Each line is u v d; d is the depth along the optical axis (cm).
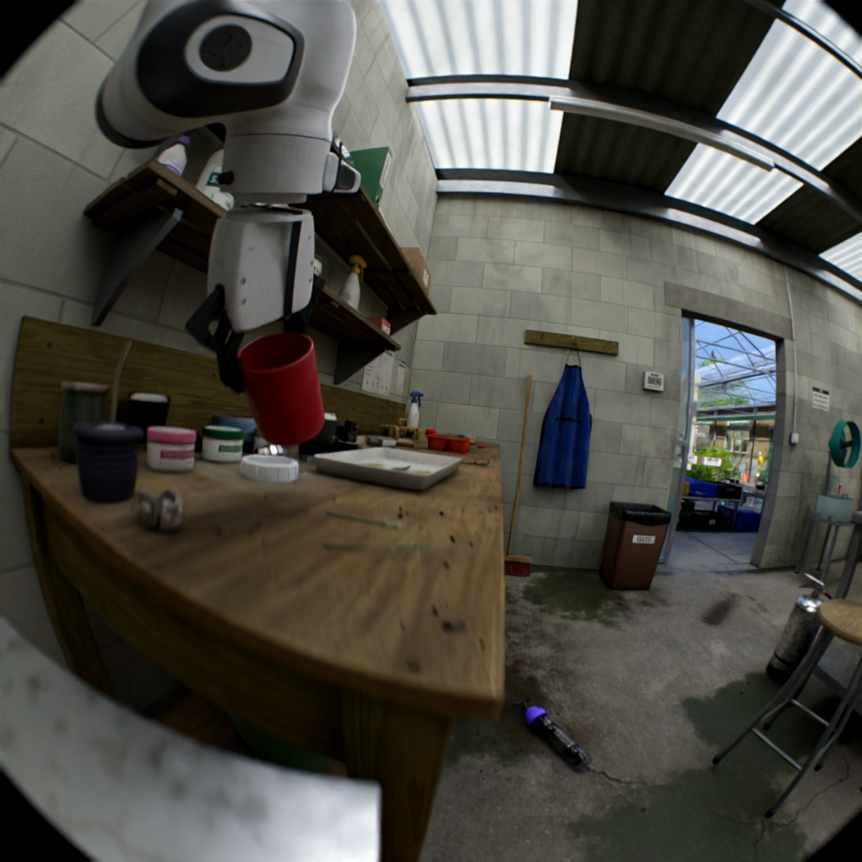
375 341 127.8
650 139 155.0
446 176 237.6
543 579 208.0
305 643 12.9
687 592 178.7
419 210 208.2
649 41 77.4
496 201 239.9
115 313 40.4
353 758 14.1
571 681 105.3
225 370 26.6
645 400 223.1
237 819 5.6
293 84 13.0
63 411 25.0
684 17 50.8
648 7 54.1
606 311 227.6
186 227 39.7
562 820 42.2
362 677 12.0
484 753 69.8
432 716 13.3
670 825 30.5
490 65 125.0
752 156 105.6
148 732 7.9
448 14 86.4
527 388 232.7
